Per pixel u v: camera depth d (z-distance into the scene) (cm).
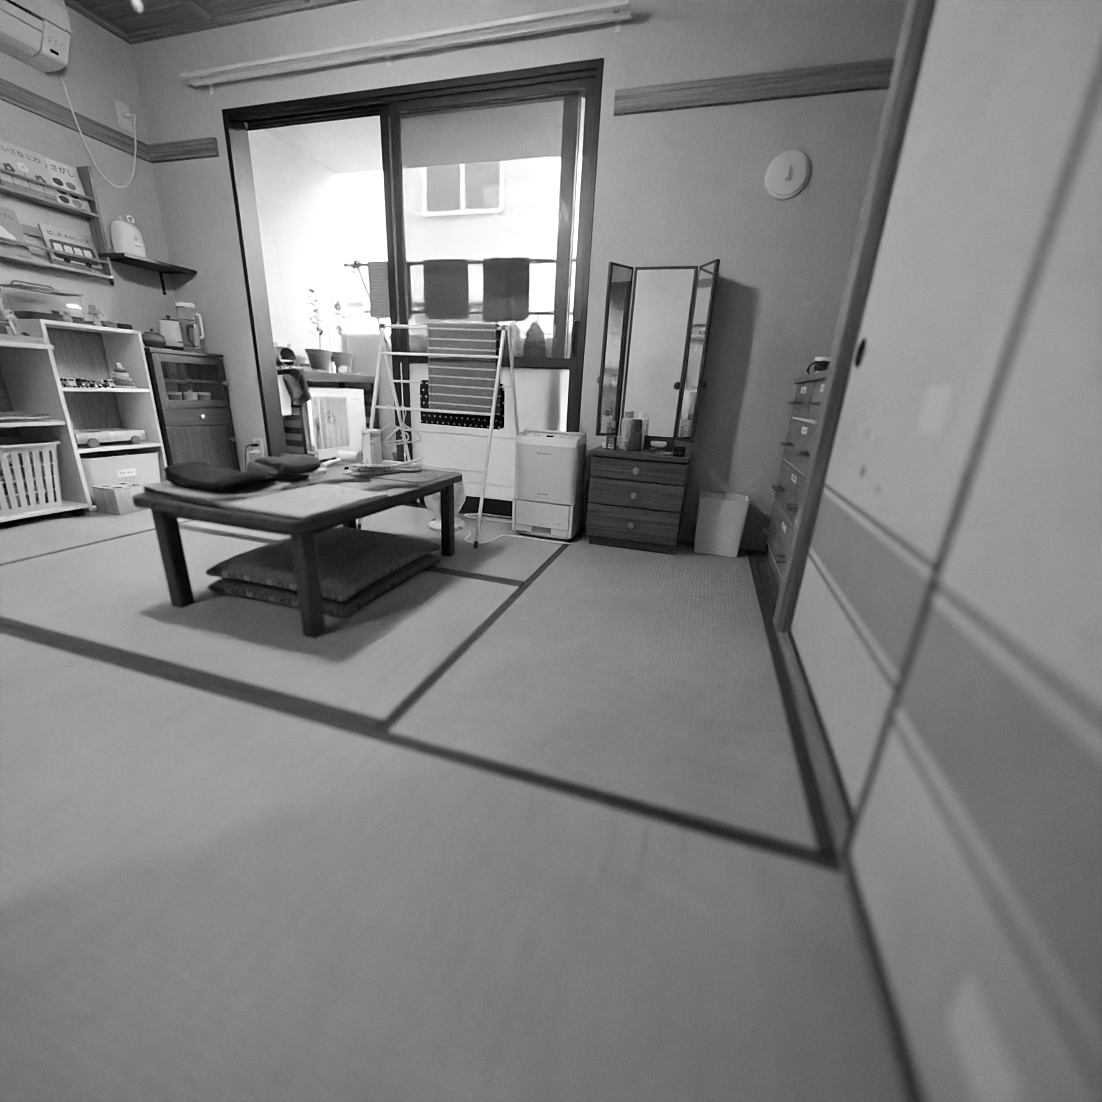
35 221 233.2
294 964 60.4
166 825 77.9
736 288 209.0
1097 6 52.7
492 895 69.9
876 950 63.5
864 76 176.6
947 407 72.7
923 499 76.0
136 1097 48.7
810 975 62.2
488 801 85.7
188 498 134.0
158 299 288.5
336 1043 53.4
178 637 133.1
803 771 96.6
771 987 60.7
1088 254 44.3
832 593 114.8
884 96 178.0
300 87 238.9
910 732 63.3
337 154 366.1
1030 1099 37.2
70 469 233.2
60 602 149.1
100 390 241.8
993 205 68.2
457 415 236.8
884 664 81.2
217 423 299.1
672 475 210.7
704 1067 53.1
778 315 207.3
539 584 182.7
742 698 119.3
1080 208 46.2
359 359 434.2
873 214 118.4
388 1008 56.6
